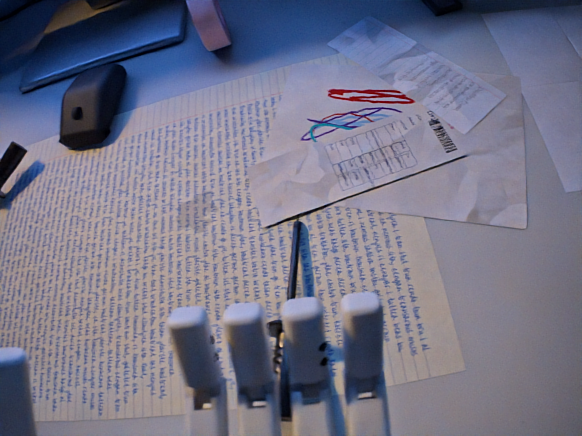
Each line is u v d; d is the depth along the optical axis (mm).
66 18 538
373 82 363
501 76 337
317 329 137
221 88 403
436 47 369
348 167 328
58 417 285
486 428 225
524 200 284
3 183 398
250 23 443
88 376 295
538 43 347
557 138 300
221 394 149
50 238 366
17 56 549
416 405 241
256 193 335
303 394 148
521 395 229
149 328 303
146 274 325
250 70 406
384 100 351
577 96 313
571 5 362
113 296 323
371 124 341
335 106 360
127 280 326
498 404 230
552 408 220
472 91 336
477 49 358
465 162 308
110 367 295
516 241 273
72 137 398
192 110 398
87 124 393
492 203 288
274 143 355
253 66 408
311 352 140
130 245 341
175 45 455
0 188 398
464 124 323
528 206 282
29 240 372
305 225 314
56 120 446
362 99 357
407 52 372
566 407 218
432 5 389
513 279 262
